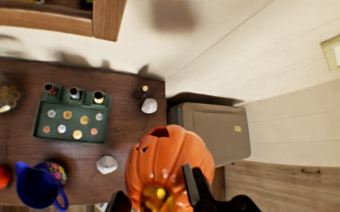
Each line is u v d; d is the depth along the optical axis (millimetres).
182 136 145
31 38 266
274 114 922
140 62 436
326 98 606
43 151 316
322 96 629
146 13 245
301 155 704
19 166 203
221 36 313
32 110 326
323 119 613
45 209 744
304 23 234
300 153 713
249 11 231
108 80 458
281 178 990
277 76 555
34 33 252
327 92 602
